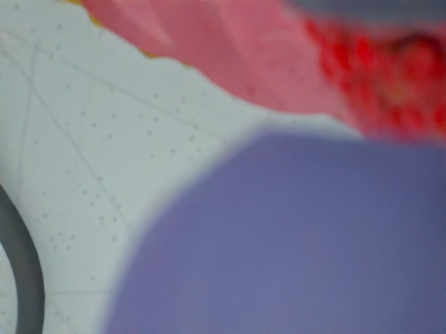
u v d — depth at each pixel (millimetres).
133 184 151
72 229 153
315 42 62
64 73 140
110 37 139
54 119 143
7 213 142
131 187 152
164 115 147
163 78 144
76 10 136
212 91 147
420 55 52
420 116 54
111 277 159
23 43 136
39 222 151
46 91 140
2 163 144
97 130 145
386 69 54
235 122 150
